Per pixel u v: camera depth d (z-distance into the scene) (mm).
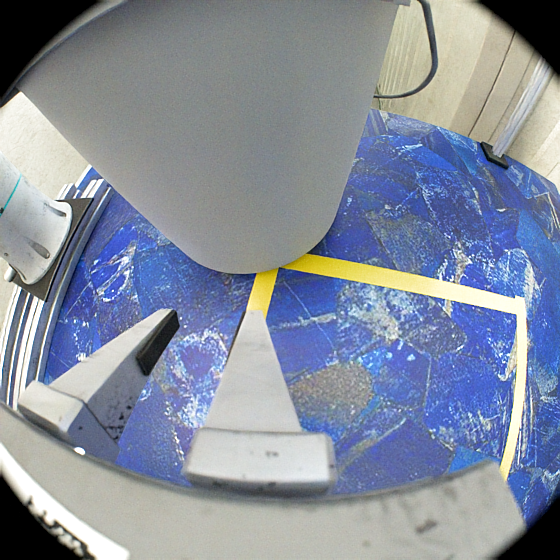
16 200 173
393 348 243
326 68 76
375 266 276
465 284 262
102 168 107
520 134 351
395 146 354
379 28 66
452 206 305
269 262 246
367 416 220
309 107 94
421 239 287
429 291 262
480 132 406
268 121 93
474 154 353
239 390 53
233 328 260
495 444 185
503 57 201
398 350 241
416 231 291
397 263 277
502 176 332
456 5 215
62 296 283
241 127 91
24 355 217
